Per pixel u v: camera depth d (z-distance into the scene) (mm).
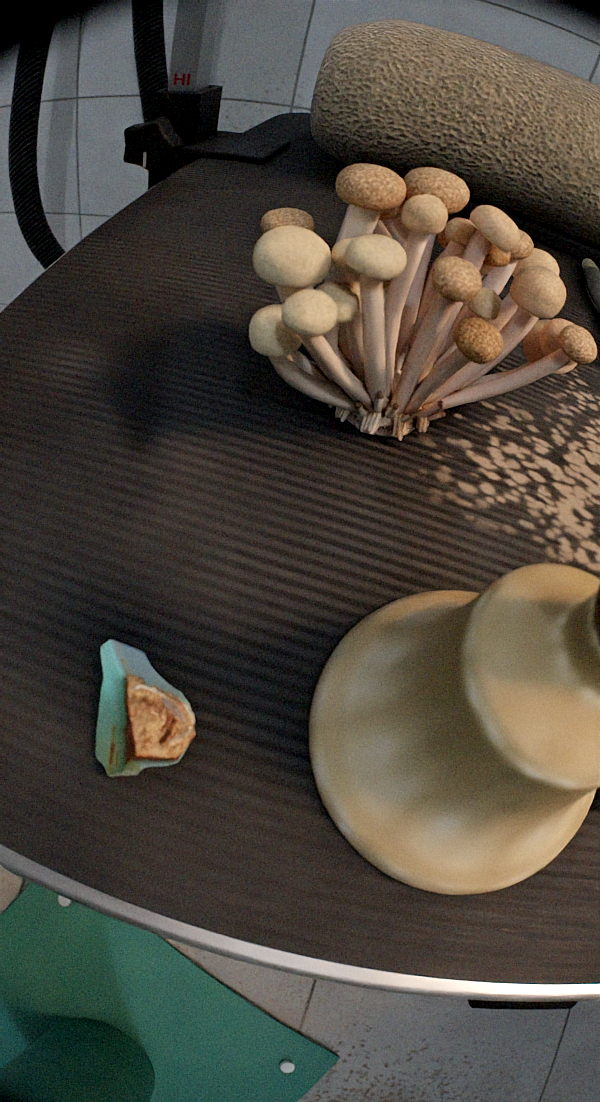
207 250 229
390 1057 543
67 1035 415
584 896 123
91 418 169
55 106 462
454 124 231
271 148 305
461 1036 568
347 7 336
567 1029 579
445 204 118
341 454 178
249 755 130
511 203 284
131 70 422
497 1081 529
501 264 131
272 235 113
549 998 111
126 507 155
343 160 291
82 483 157
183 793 122
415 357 146
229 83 441
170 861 114
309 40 381
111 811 116
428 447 187
